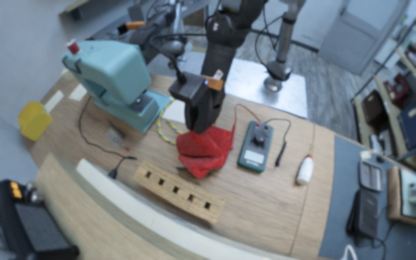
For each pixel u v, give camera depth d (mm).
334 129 1495
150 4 884
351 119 1567
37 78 602
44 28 500
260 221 364
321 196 384
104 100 523
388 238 258
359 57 1808
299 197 390
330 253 288
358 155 439
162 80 647
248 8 221
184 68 781
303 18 1947
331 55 2103
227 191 411
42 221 136
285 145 467
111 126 517
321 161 442
